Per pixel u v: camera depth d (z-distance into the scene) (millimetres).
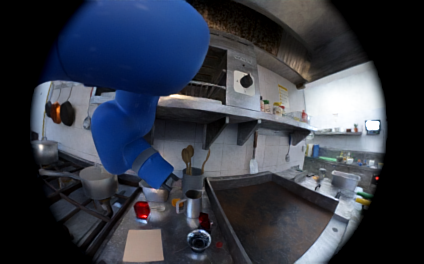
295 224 207
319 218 175
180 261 121
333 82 1184
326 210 192
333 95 1250
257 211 348
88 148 430
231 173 671
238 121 390
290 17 381
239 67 281
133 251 106
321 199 251
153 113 156
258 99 292
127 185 442
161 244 163
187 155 426
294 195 412
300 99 916
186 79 56
